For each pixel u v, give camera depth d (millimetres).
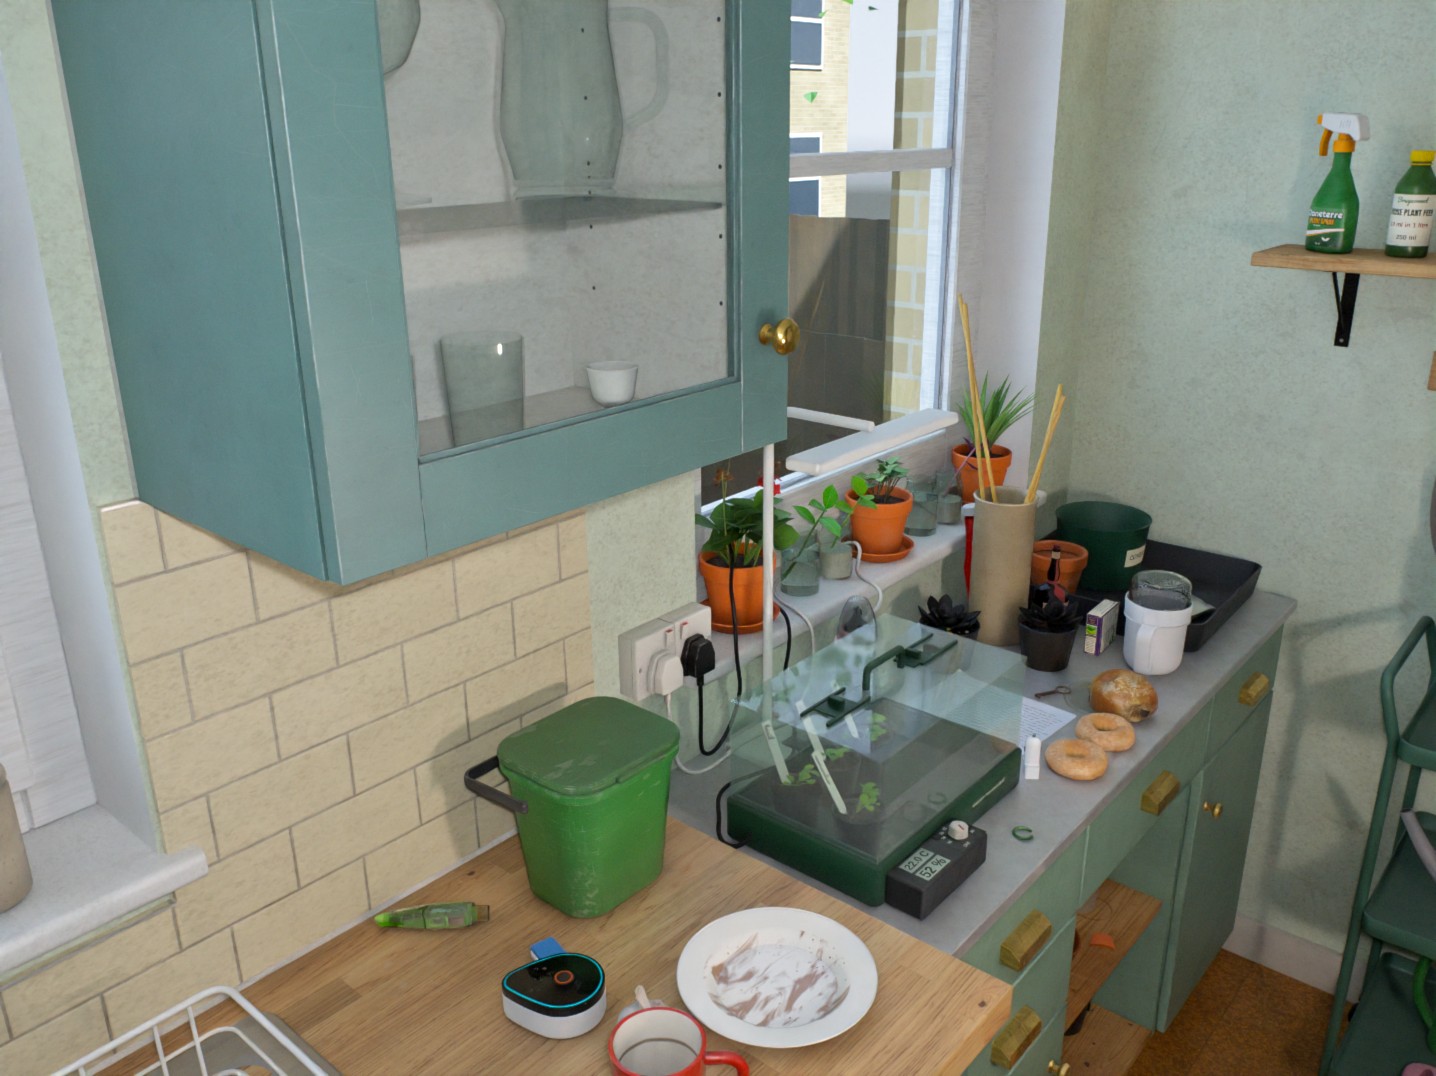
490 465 869
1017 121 2167
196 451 884
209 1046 1086
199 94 747
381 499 801
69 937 997
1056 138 2134
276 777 1146
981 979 1169
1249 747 2210
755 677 1758
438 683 1279
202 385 849
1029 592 2139
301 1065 1065
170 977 1103
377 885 1272
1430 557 2080
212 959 1133
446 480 840
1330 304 2081
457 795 1335
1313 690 2277
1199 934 2222
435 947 1221
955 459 2246
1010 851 1457
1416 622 2123
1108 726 1718
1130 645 1909
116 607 996
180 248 817
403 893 1302
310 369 747
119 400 956
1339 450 2134
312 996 1153
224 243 775
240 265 768
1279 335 2151
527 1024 1102
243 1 686
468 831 1360
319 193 719
